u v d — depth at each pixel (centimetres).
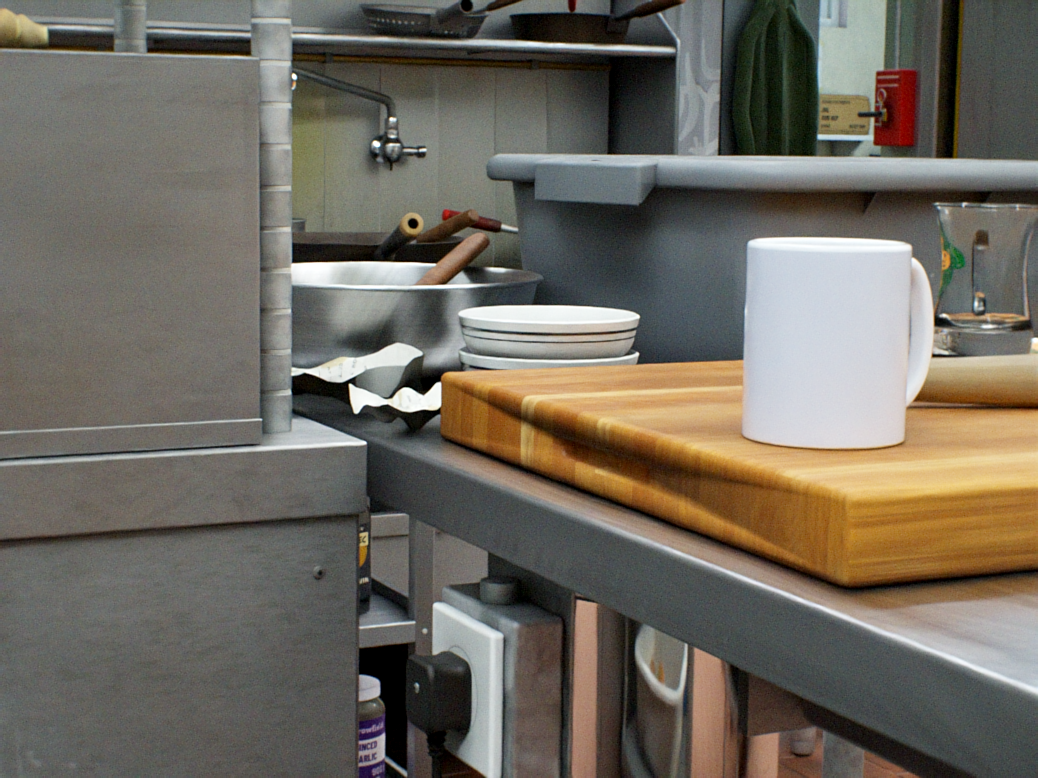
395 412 121.5
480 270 160.4
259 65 119.3
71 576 112.8
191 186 113.4
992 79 497.1
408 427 125.2
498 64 407.6
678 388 113.6
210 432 115.6
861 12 846.6
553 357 126.6
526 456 108.9
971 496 83.2
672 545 89.9
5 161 108.6
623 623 220.4
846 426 91.2
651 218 144.7
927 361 98.6
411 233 310.5
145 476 113.3
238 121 114.2
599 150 422.9
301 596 119.2
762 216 136.4
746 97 636.0
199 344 114.8
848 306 90.5
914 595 80.7
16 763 112.7
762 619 82.0
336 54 392.3
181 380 114.6
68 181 110.2
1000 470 86.6
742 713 117.7
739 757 224.5
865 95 829.5
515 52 383.7
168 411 114.5
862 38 848.4
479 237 161.9
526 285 145.4
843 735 113.5
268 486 116.7
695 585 86.8
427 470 113.7
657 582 89.9
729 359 140.4
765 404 92.6
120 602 114.2
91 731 114.4
